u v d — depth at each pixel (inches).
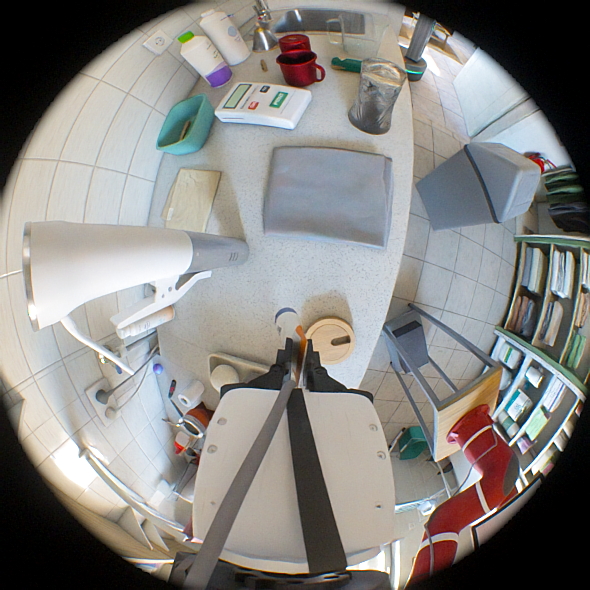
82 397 7.86
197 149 12.05
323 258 13.06
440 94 23.92
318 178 11.55
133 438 13.83
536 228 23.69
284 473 2.15
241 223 13.46
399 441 56.14
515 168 7.48
